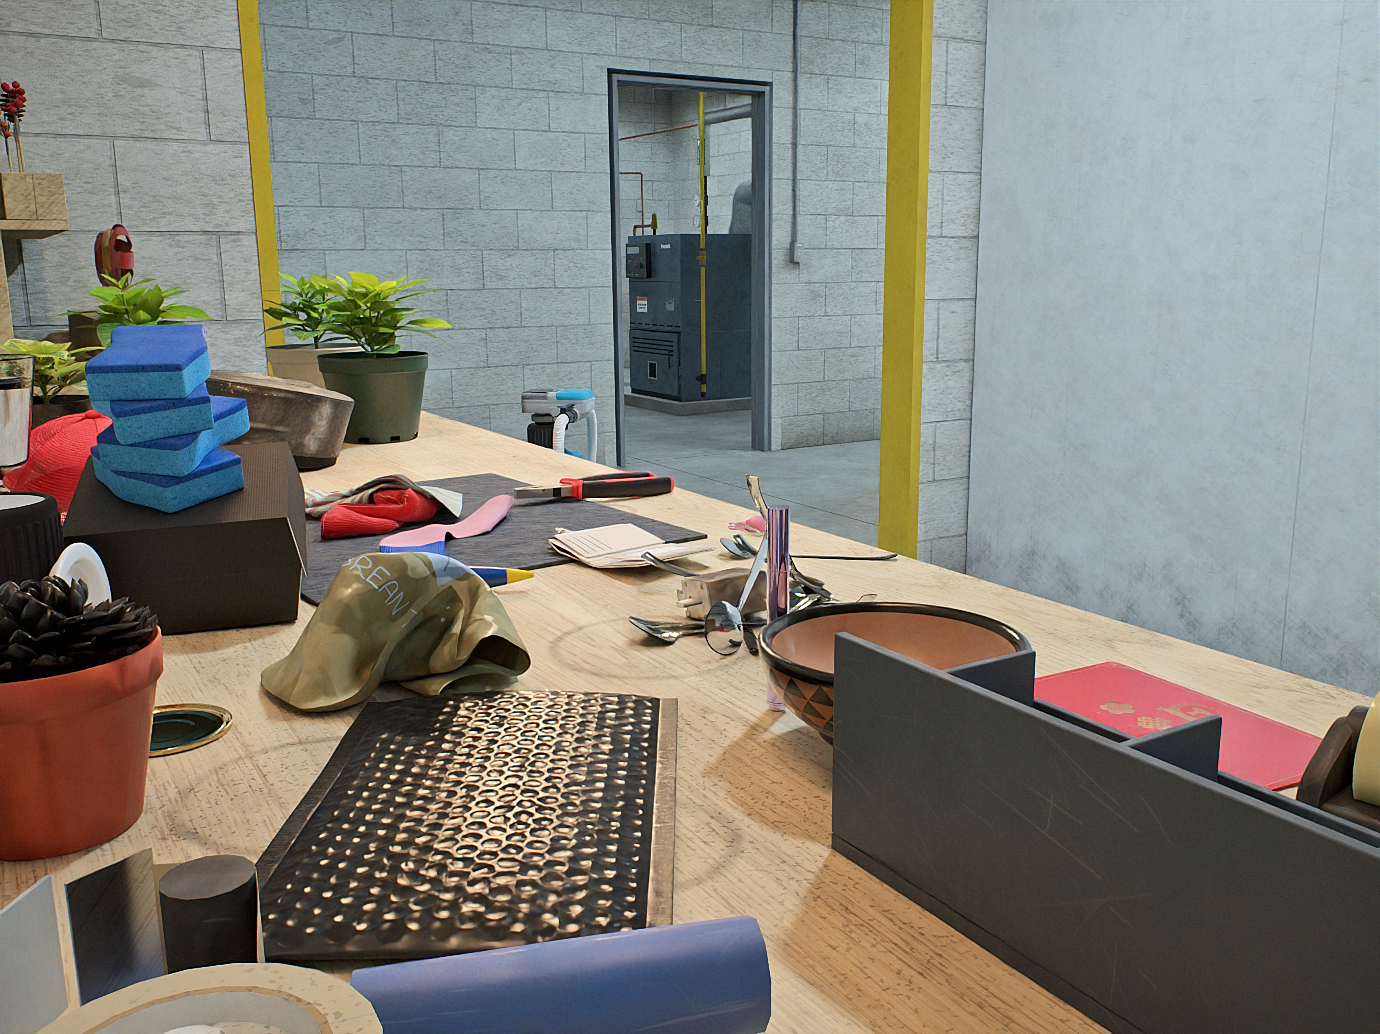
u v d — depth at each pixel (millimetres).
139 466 868
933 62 3790
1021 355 3885
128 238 2121
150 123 2686
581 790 583
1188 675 776
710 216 12842
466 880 494
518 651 776
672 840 546
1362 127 2873
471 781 588
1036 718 431
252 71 2772
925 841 492
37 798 535
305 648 736
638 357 9779
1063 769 423
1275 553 3197
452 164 6117
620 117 12948
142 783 581
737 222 9533
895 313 4001
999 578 4087
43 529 771
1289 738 666
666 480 1397
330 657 726
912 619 715
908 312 3946
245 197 2815
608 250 6651
